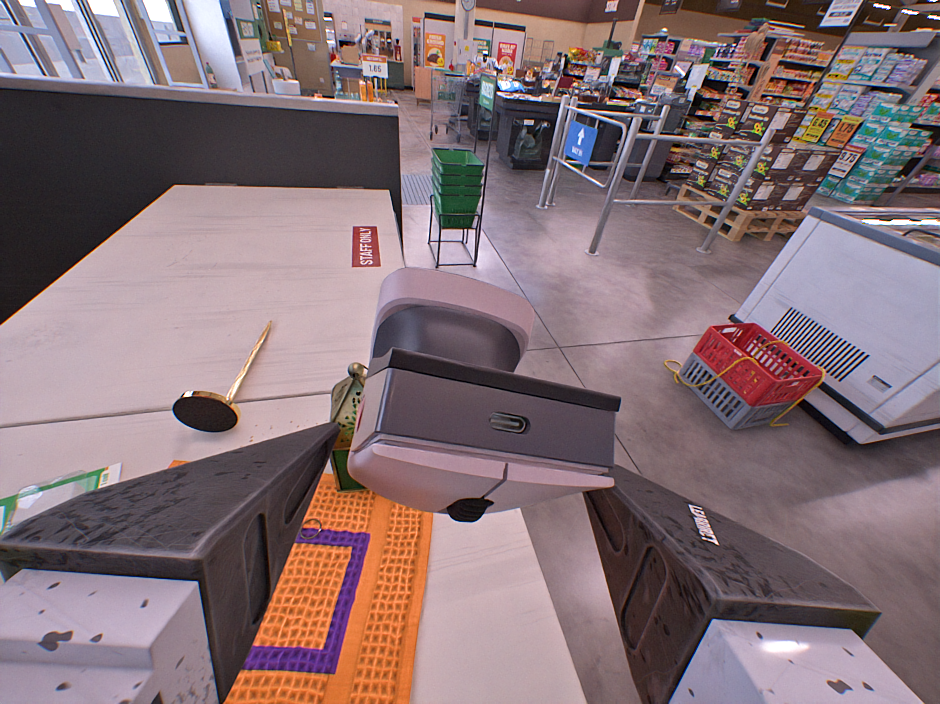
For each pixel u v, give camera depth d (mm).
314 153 1022
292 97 936
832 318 1667
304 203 971
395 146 1057
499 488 74
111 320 536
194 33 5434
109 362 472
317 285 662
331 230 853
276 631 275
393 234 868
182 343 512
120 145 913
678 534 66
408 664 267
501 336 140
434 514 358
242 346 518
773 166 3336
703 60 7974
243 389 457
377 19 11405
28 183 921
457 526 351
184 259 689
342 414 306
